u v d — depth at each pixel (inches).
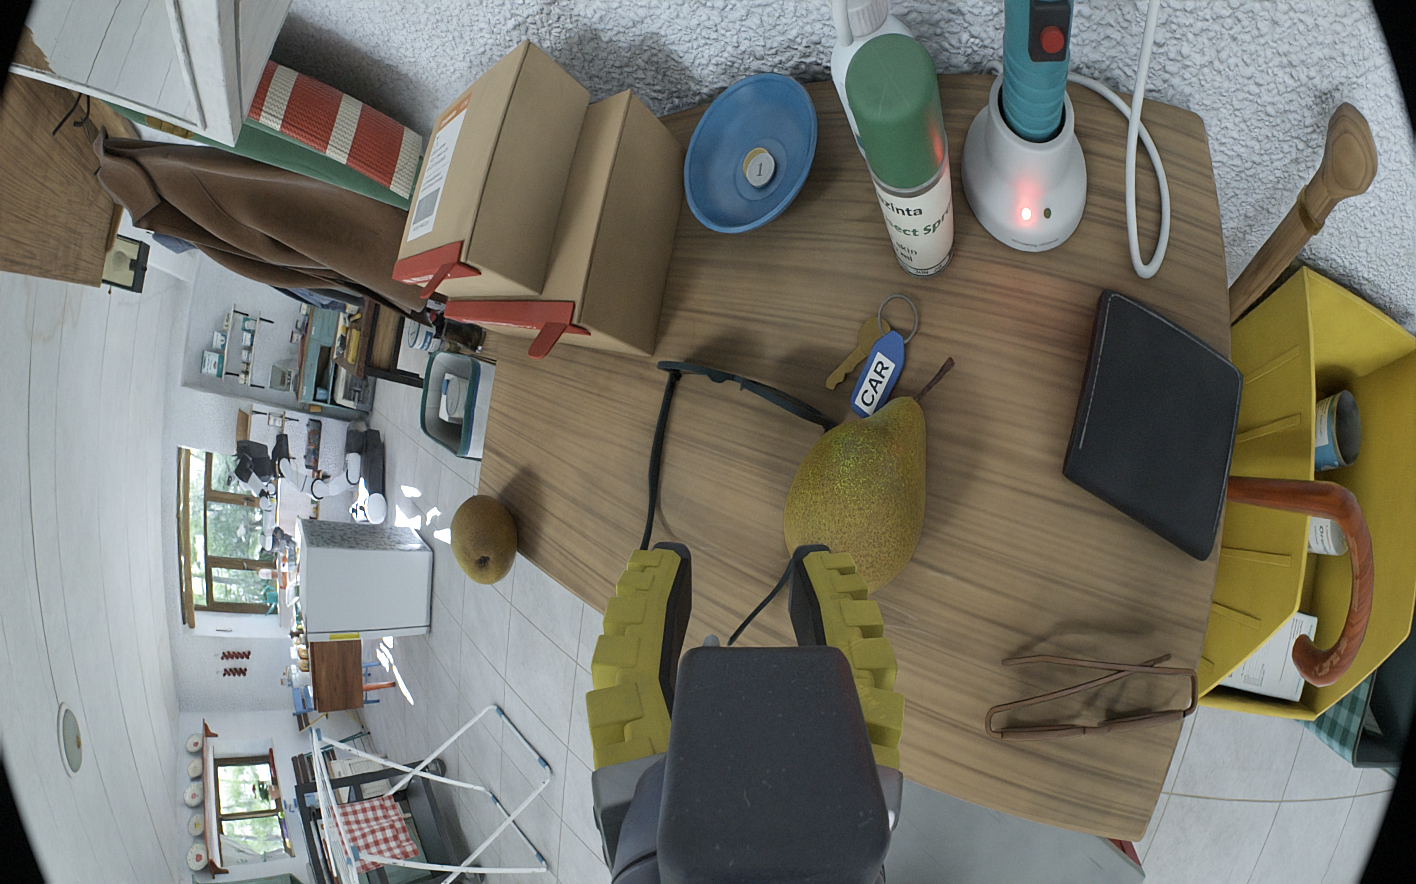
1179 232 6.06
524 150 11.58
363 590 78.02
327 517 144.71
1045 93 5.54
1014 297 8.79
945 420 9.59
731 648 2.09
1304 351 4.81
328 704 86.85
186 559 83.13
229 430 99.20
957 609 8.93
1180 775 18.84
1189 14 3.85
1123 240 7.09
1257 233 6.43
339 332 61.08
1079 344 7.78
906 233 8.48
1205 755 17.38
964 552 9.01
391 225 25.52
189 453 85.14
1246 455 8.73
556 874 61.85
